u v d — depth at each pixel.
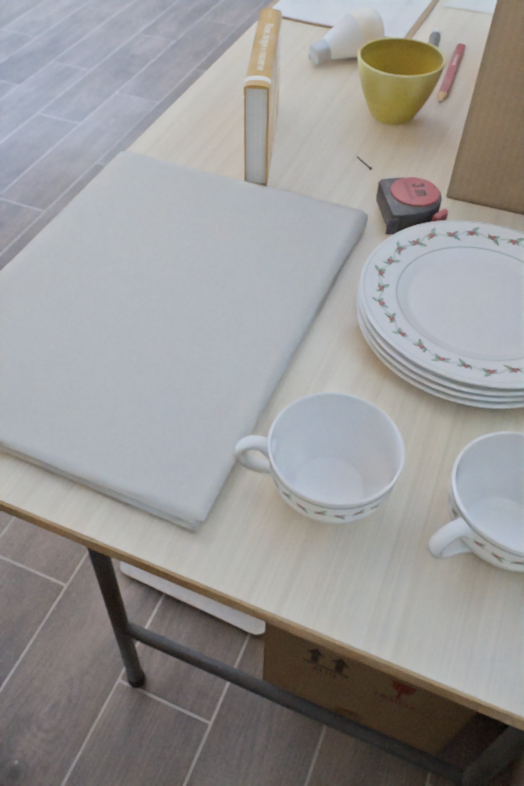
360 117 0.829
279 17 0.750
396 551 0.461
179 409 0.519
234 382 0.537
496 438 0.454
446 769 0.862
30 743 1.086
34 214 1.978
